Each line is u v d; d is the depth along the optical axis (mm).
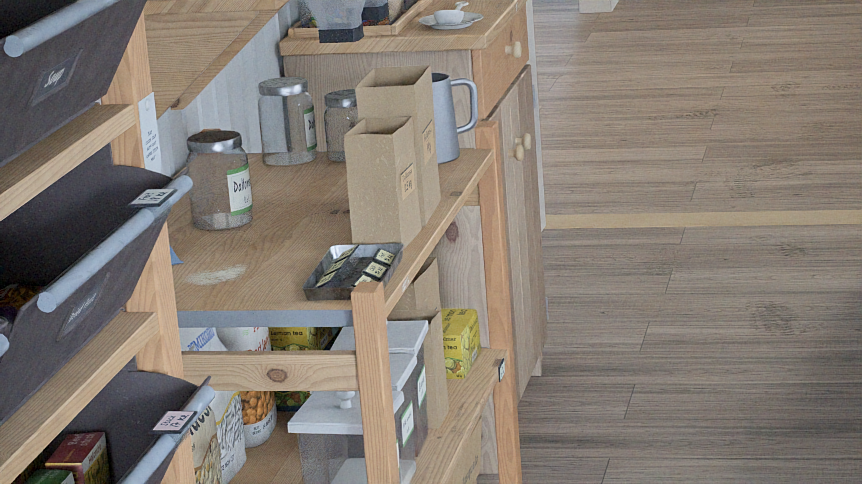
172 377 1873
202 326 2756
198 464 2882
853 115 6894
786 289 5234
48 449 1921
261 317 2736
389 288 2784
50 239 1862
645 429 4420
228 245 3036
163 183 1823
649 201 6090
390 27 4044
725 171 6344
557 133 6956
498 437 3611
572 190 6266
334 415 2826
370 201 2933
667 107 7196
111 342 1803
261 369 2729
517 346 4376
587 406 4571
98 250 1587
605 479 4183
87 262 1561
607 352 4891
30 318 1503
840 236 5626
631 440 4368
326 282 2761
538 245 4653
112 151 1844
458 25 4043
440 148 3385
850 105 7029
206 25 3115
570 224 5913
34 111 1612
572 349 4928
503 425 3603
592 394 4638
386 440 2710
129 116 1816
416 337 3107
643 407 4541
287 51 4065
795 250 5536
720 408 4502
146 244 1801
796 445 4277
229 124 3794
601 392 4646
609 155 6630
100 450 1861
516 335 4366
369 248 2921
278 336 3321
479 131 3466
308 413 2840
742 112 7047
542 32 8627
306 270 2890
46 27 1485
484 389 3383
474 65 4042
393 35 4039
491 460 4243
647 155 6595
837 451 4232
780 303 5135
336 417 2818
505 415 3597
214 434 2954
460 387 3400
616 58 8029
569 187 6301
